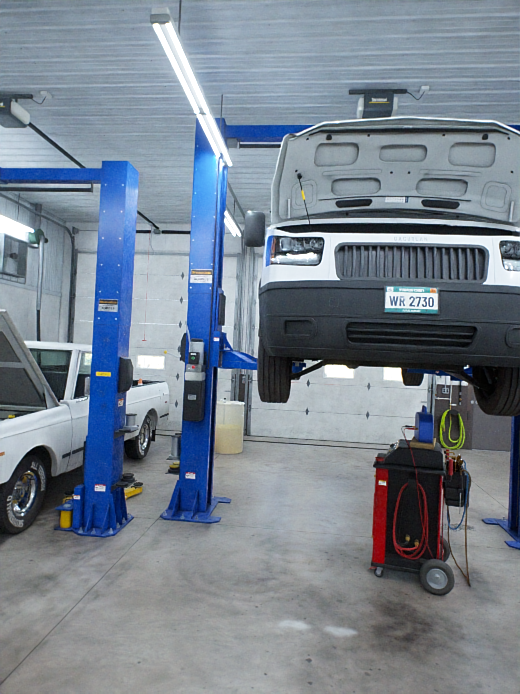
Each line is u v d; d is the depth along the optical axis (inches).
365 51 173.30
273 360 137.04
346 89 198.29
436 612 136.06
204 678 104.35
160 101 215.00
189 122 233.37
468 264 113.76
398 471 156.95
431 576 147.23
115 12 158.91
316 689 102.51
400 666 111.45
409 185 138.09
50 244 411.53
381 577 156.21
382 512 154.89
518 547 185.21
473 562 171.17
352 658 113.59
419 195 139.01
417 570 150.70
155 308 419.59
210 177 211.85
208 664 109.06
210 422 211.05
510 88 192.43
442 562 146.51
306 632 123.37
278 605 135.96
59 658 108.79
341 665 110.84
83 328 426.19
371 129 128.97
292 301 118.71
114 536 179.86
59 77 199.12
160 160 282.65
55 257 420.24
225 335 221.81
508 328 110.68
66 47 178.91
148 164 289.67
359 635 123.11
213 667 108.11
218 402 350.47
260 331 132.16
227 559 164.45
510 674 110.37
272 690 101.60
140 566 156.24
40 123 241.65
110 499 185.12
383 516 154.75
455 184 136.95
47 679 101.83
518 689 105.40
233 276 412.88
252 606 134.79
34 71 195.73
